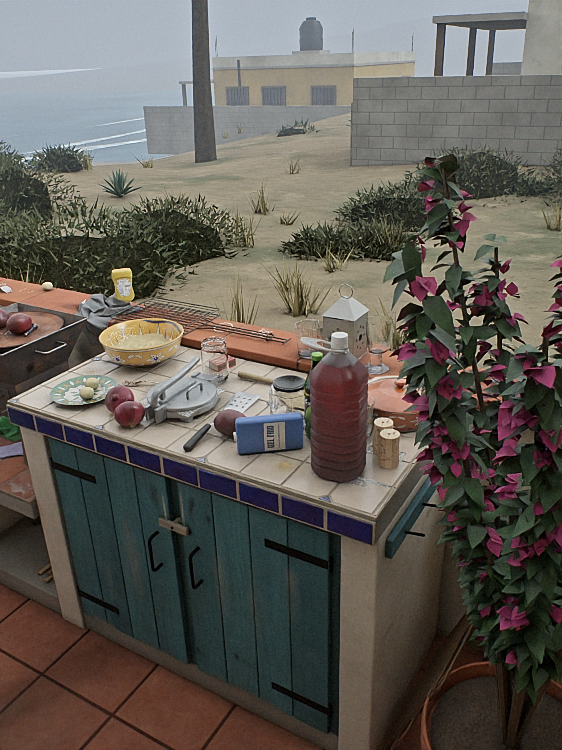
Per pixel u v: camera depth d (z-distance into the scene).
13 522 2.637
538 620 1.181
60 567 2.155
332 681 1.703
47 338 2.177
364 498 1.434
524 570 1.109
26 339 2.187
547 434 0.871
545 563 1.056
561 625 1.237
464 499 1.183
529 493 1.052
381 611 1.550
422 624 1.961
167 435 1.702
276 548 1.582
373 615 1.516
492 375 1.289
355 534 1.410
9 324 2.184
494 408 1.360
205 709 1.949
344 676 1.648
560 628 1.237
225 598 1.762
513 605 1.219
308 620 1.627
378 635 1.569
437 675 1.672
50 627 2.251
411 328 1.016
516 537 1.065
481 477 1.180
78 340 2.532
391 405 1.669
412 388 1.190
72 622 2.257
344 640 1.598
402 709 1.930
